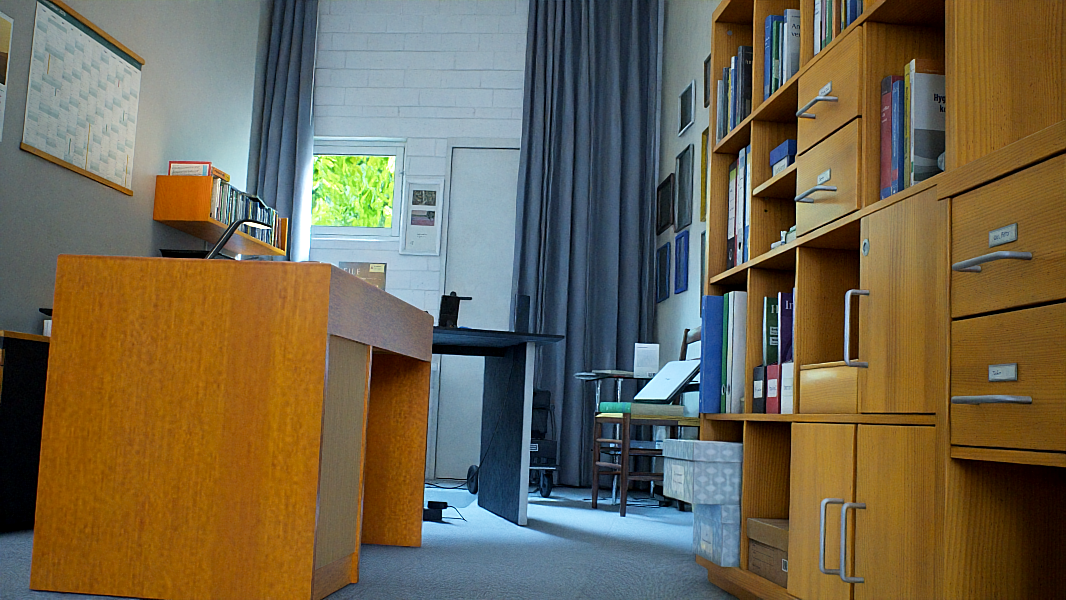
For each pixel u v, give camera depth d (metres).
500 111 7.238
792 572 2.281
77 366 2.399
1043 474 1.564
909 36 2.077
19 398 3.298
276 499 2.327
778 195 2.733
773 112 2.709
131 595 2.333
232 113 6.032
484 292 7.133
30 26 4.075
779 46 2.673
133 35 4.875
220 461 2.347
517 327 4.394
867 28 2.070
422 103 7.303
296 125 7.232
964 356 1.523
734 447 2.749
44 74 4.177
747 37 3.183
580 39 7.120
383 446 3.506
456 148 7.258
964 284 1.535
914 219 1.799
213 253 4.581
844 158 2.124
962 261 1.462
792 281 2.751
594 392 6.889
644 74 7.094
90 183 4.556
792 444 2.329
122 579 2.338
